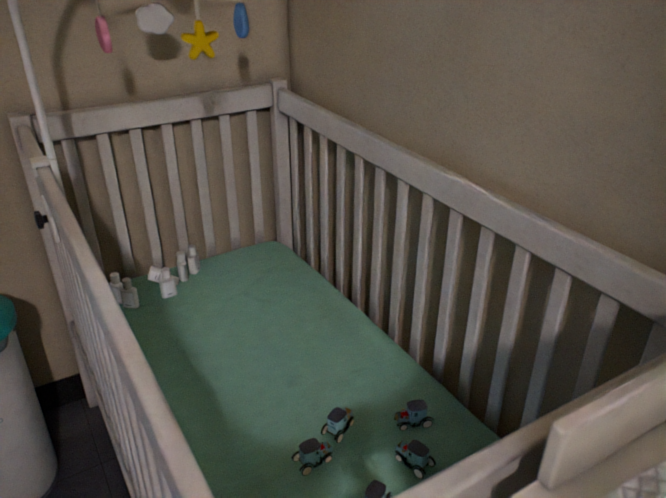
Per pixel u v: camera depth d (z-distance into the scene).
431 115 1.249
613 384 0.619
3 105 1.410
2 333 1.311
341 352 1.377
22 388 1.417
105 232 1.673
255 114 1.700
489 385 1.316
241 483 1.065
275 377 1.304
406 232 1.441
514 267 1.055
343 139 1.440
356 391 1.266
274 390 1.269
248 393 1.261
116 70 1.503
